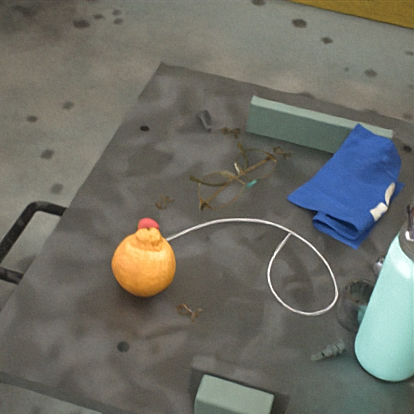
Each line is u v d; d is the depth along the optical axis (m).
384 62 2.428
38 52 2.283
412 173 1.064
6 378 0.776
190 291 0.869
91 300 0.846
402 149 1.102
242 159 1.051
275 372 0.799
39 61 2.249
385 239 0.961
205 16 2.534
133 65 2.280
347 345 0.834
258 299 0.870
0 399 1.422
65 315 0.827
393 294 0.724
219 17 2.538
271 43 2.447
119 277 0.830
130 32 2.415
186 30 2.457
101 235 0.920
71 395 0.761
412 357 0.770
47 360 0.783
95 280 0.867
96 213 0.947
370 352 0.787
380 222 0.984
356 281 0.844
